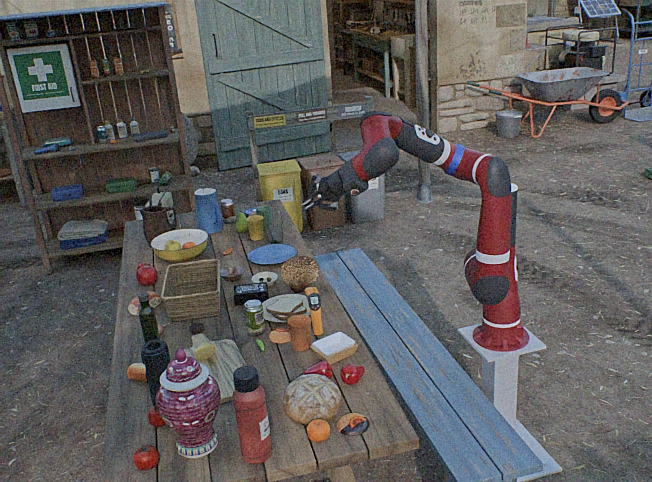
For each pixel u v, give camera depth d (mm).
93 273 4781
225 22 6415
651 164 6111
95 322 4099
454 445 2179
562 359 3368
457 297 4046
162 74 4631
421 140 2061
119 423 1921
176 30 6549
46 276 4792
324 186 2015
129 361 2226
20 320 4193
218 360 2157
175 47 6611
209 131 7023
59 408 3301
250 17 6478
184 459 1759
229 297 2604
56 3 6241
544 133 7380
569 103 7222
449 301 4008
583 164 6262
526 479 2614
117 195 4775
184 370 1678
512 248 2373
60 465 2911
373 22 10915
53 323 4124
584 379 3202
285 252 2957
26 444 3060
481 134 7542
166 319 2476
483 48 7400
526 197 5558
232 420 1895
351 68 12753
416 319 2946
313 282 2671
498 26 7338
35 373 3613
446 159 2143
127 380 2122
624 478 2597
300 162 5155
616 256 4406
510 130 7251
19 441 3084
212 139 7055
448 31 7233
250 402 1646
